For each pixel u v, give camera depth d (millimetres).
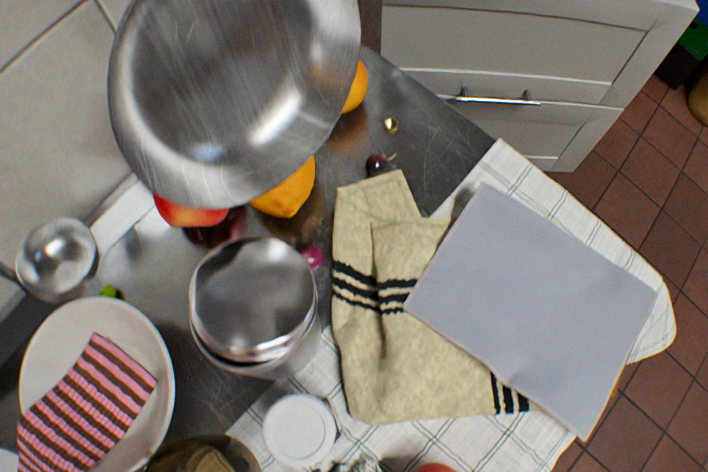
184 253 425
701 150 1489
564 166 1411
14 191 302
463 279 401
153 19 232
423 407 357
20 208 317
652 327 433
